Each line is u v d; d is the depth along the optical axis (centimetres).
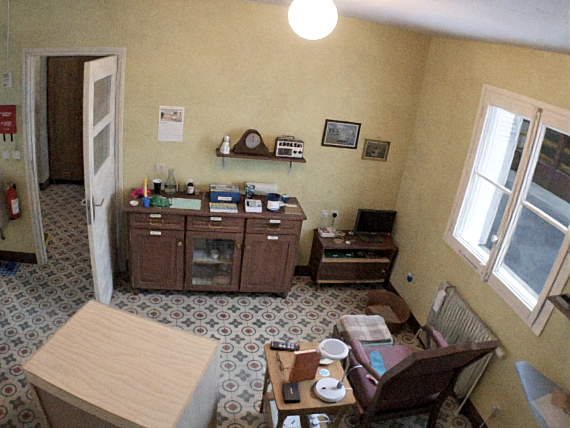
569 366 172.8
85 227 440.7
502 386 223.4
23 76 283.0
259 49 314.7
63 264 365.6
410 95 353.1
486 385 239.4
